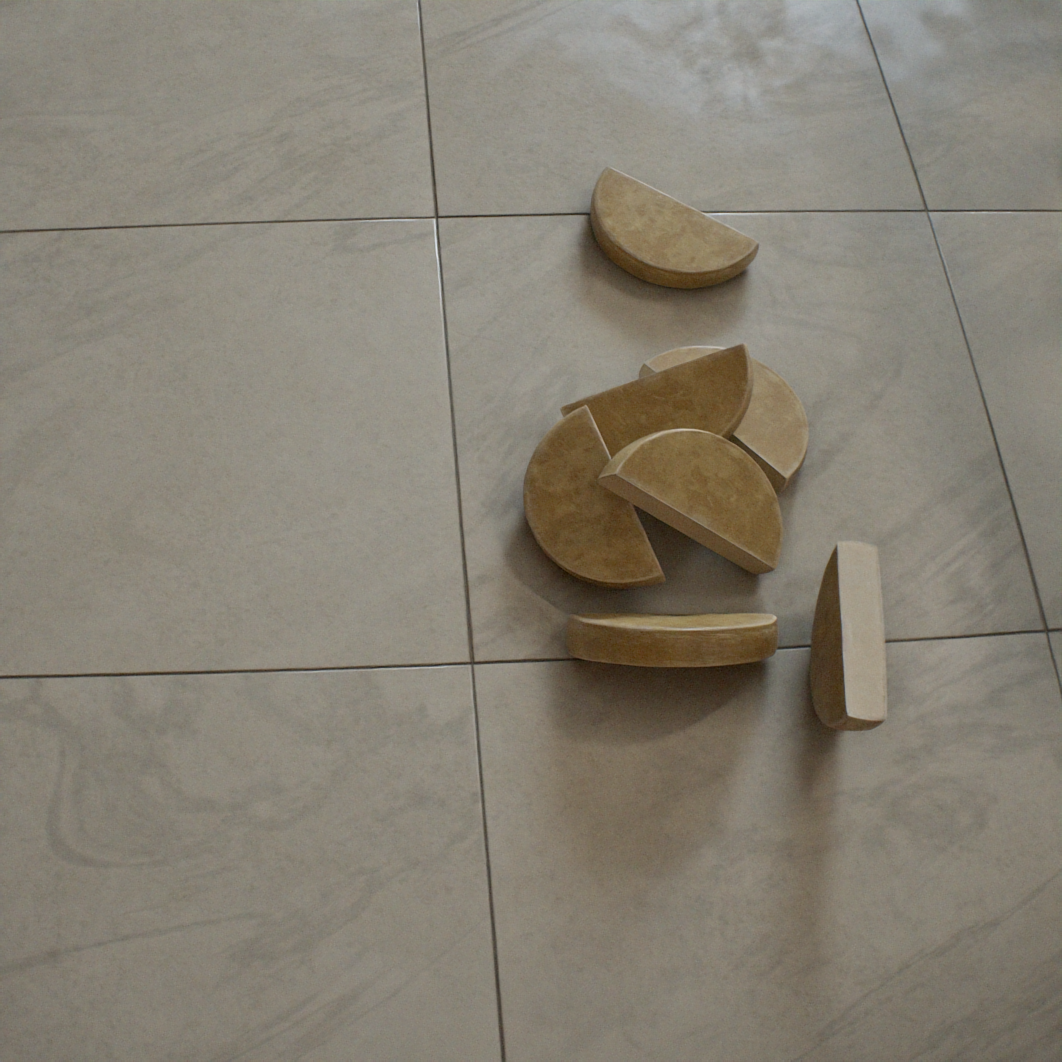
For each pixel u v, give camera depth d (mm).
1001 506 1126
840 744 1023
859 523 1115
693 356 1154
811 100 1341
